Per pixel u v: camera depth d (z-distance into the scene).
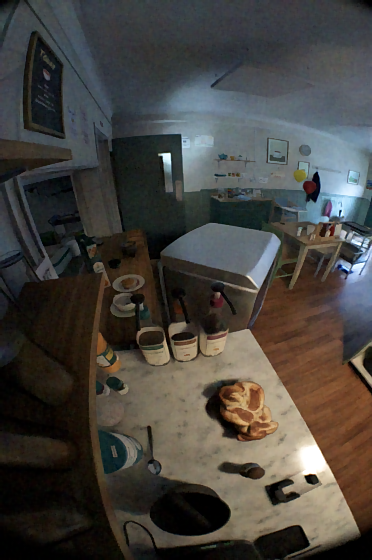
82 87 0.691
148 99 1.638
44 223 2.820
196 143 2.575
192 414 0.450
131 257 1.312
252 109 2.021
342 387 1.052
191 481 0.244
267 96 1.148
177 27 0.321
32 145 0.133
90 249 0.863
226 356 0.640
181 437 0.380
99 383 0.465
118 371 0.589
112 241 1.575
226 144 2.654
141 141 1.913
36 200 2.525
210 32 0.368
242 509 0.135
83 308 0.310
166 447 0.350
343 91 0.786
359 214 4.081
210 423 0.420
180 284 1.235
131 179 2.199
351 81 0.564
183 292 0.449
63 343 0.242
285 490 0.169
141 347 0.519
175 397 0.505
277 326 1.750
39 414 0.138
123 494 0.187
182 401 0.492
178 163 2.171
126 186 2.244
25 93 0.239
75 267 1.220
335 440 0.663
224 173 2.979
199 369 0.598
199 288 1.169
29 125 0.317
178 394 0.515
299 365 1.334
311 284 2.291
